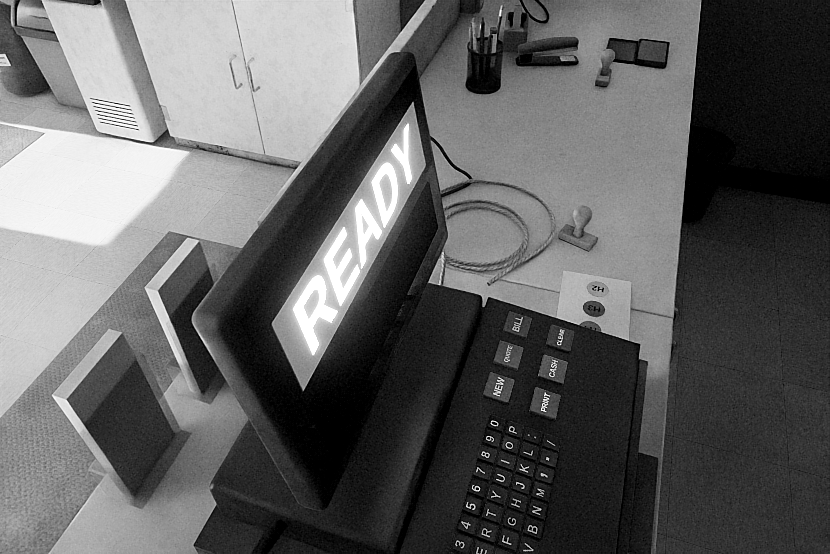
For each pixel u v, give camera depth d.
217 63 2.573
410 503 0.643
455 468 0.690
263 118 2.689
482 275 1.097
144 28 2.575
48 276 2.421
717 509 1.753
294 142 2.723
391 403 0.715
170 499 0.829
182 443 0.884
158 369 2.101
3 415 2.001
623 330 1.004
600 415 0.750
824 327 2.180
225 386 0.947
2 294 2.361
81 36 2.684
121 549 0.786
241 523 0.692
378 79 0.607
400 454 0.672
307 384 0.502
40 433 1.946
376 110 0.574
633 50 1.624
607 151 1.334
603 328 1.008
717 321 2.207
